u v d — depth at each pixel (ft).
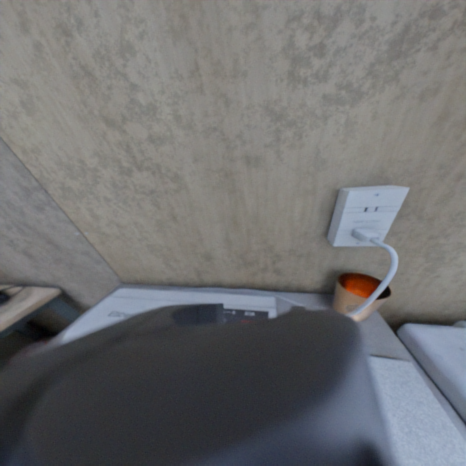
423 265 1.029
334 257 1.091
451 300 1.175
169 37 0.592
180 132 0.772
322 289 1.302
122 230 1.221
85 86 0.716
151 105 0.724
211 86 0.656
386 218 0.766
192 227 1.108
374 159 0.727
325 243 1.033
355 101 0.623
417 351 0.937
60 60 0.674
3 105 0.811
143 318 0.201
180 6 0.545
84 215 1.183
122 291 1.280
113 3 0.562
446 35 0.506
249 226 1.037
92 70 0.679
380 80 0.582
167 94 0.692
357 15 0.507
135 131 0.797
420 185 0.763
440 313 1.275
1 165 1.025
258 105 0.671
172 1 0.541
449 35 0.505
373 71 0.571
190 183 0.919
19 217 1.296
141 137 0.809
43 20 0.611
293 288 1.345
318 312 0.223
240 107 0.684
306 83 0.613
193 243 1.197
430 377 0.902
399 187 0.699
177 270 1.421
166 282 1.559
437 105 0.599
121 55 0.639
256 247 1.135
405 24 0.504
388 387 0.714
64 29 0.618
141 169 0.910
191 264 1.345
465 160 0.684
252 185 0.876
